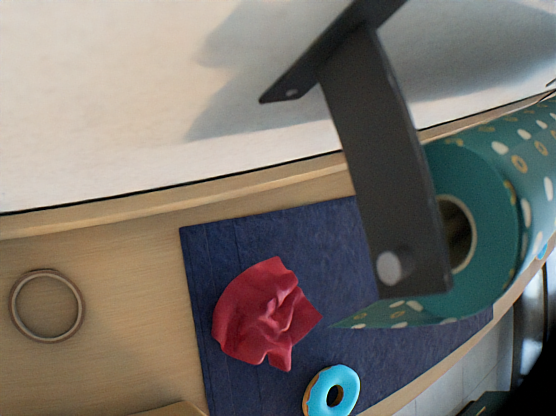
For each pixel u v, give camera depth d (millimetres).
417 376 488
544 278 1237
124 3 134
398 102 156
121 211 442
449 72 305
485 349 1467
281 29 174
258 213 547
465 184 153
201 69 197
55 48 151
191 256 504
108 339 451
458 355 518
